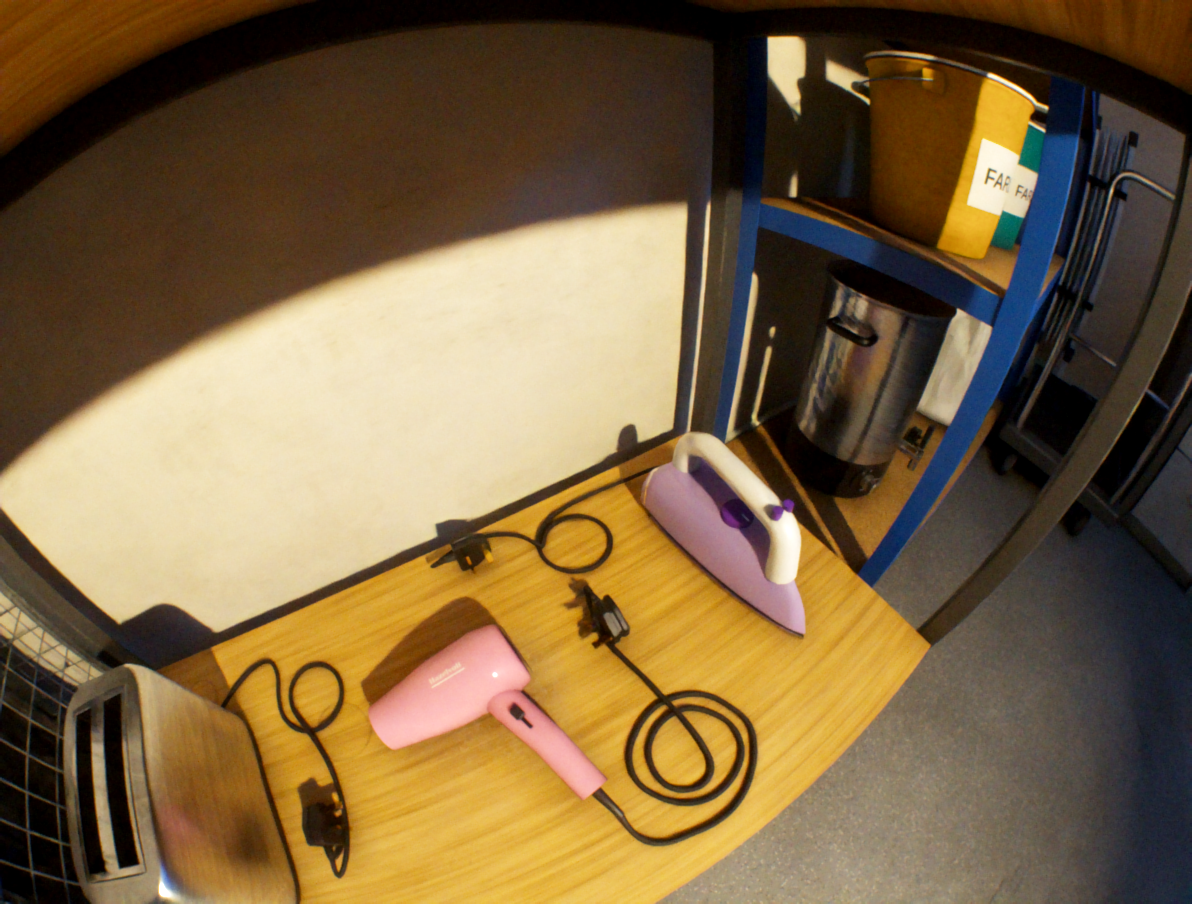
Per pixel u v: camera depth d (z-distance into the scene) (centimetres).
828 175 63.0
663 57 38.3
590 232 49.2
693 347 70.7
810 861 39.5
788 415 95.4
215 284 30.4
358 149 31.1
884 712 54.7
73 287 20.5
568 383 61.4
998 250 48.0
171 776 19.3
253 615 53.1
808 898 35.0
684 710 39.7
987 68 39.3
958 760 44.1
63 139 10.5
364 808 32.1
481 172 38.6
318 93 25.8
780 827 44.7
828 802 45.9
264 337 36.2
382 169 33.5
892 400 59.3
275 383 39.4
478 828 31.6
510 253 45.9
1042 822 28.2
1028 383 95.4
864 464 69.0
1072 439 74.3
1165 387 59.8
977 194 33.1
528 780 35.5
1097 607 53.5
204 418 36.2
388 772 35.4
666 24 29.5
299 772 34.0
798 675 41.3
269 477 44.5
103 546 33.4
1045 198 20.6
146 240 23.8
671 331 66.0
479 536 54.6
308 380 41.5
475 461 60.6
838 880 36.0
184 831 16.3
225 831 20.5
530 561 55.8
